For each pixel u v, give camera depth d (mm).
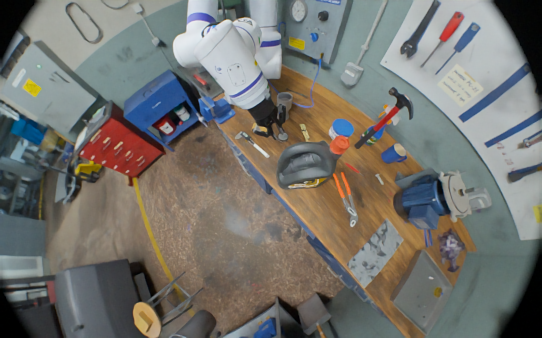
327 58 491
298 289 1053
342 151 296
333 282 1040
